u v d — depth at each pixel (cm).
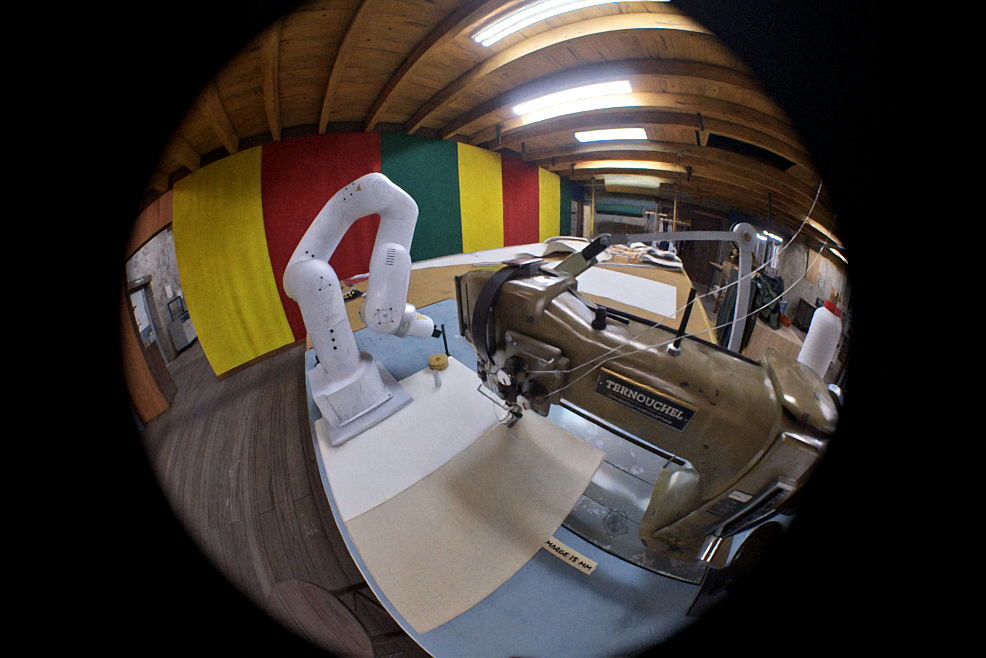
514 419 34.1
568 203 561.0
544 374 18.1
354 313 82.9
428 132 239.3
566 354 17.2
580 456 26.2
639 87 89.0
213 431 66.2
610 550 12.5
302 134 127.0
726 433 7.2
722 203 287.9
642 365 12.8
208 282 97.8
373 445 28.7
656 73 50.6
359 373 33.0
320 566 31.5
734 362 9.3
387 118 182.2
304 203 166.2
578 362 16.5
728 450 6.8
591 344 15.9
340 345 29.9
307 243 30.8
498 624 6.1
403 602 7.8
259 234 137.8
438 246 320.4
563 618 5.7
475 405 37.7
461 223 334.9
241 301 139.2
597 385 15.2
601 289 99.2
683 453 10.3
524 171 396.5
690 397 9.9
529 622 6.0
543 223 499.6
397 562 12.7
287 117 90.2
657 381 11.8
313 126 131.2
